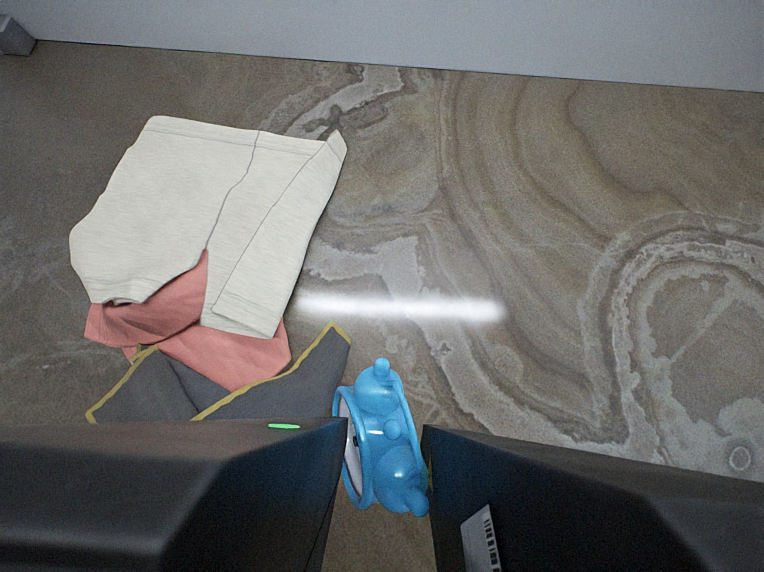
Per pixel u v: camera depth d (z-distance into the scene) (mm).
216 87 328
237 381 245
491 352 264
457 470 55
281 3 291
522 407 253
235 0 289
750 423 259
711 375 269
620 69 345
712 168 333
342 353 246
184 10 299
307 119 323
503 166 319
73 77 322
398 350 261
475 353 263
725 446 253
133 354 247
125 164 291
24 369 241
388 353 260
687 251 302
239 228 264
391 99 336
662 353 272
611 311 281
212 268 248
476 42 321
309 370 244
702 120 352
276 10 297
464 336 267
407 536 224
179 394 228
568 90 354
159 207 276
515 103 344
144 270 234
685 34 306
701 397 263
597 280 289
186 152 298
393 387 80
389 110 332
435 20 301
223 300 240
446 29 309
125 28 318
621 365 267
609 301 283
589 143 334
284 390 227
